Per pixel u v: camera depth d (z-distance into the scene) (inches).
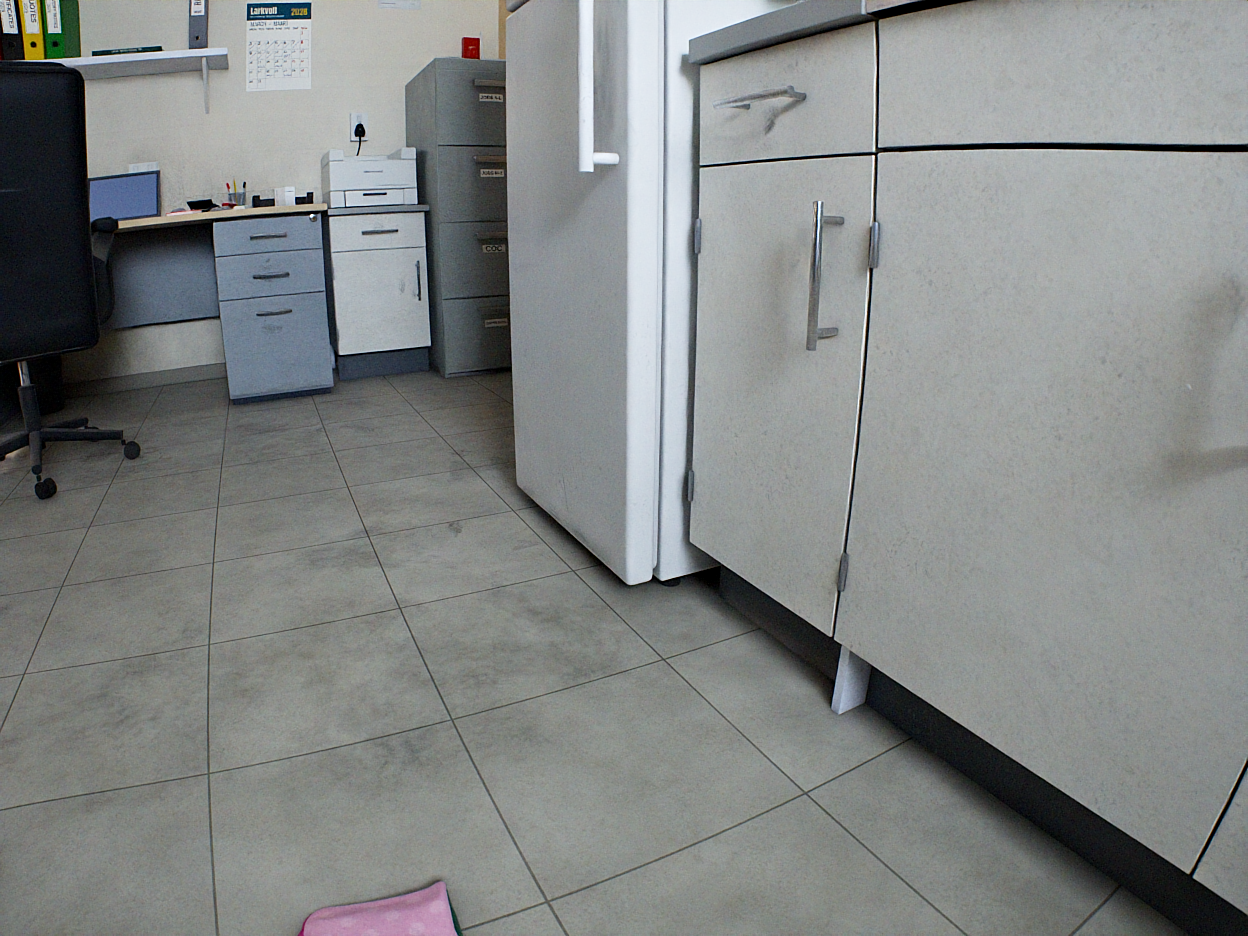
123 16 96.66
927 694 29.61
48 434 71.97
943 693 28.76
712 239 39.67
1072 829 25.35
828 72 29.57
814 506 35.24
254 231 95.74
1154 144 17.74
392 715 36.45
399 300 116.06
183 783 29.78
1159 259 18.35
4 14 80.92
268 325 100.36
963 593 27.41
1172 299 18.20
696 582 51.21
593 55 41.22
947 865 25.81
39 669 36.84
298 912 23.70
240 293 97.20
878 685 36.14
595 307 45.87
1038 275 22.52
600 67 40.68
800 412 35.26
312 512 63.13
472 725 35.96
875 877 25.73
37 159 54.94
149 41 100.11
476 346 118.73
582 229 45.98
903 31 25.39
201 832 26.98
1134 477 20.22
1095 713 21.97
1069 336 21.81
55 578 48.29
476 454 79.44
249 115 112.38
